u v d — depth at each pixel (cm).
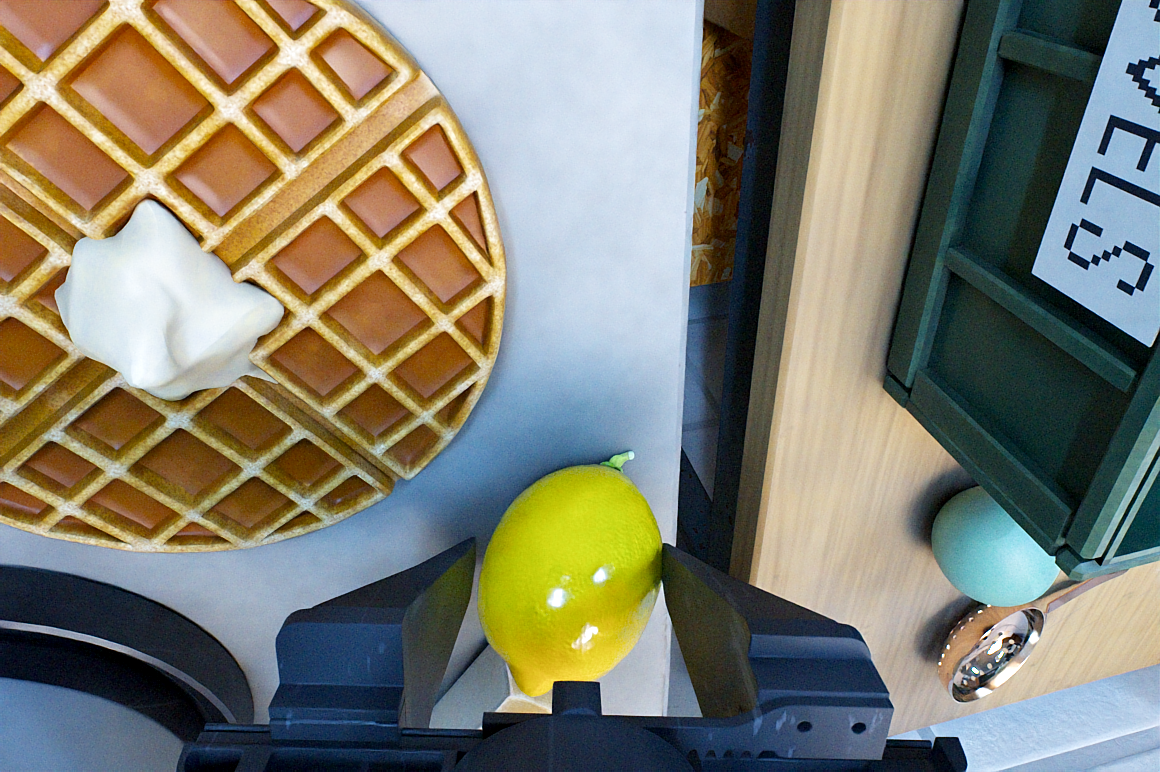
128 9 15.3
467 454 26.2
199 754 16.7
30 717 22.4
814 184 28.0
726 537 55.7
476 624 31.5
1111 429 23.3
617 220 22.4
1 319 18.3
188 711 27.1
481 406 25.2
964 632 45.6
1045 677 56.6
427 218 19.2
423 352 22.1
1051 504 25.4
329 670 17.4
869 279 31.1
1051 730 58.5
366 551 27.7
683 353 26.2
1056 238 22.9
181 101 17.0
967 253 27.7
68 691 23.6
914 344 31.0
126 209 17.5
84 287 17.5
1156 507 26.2
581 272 23.2
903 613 46.7
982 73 24.7
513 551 23.6
